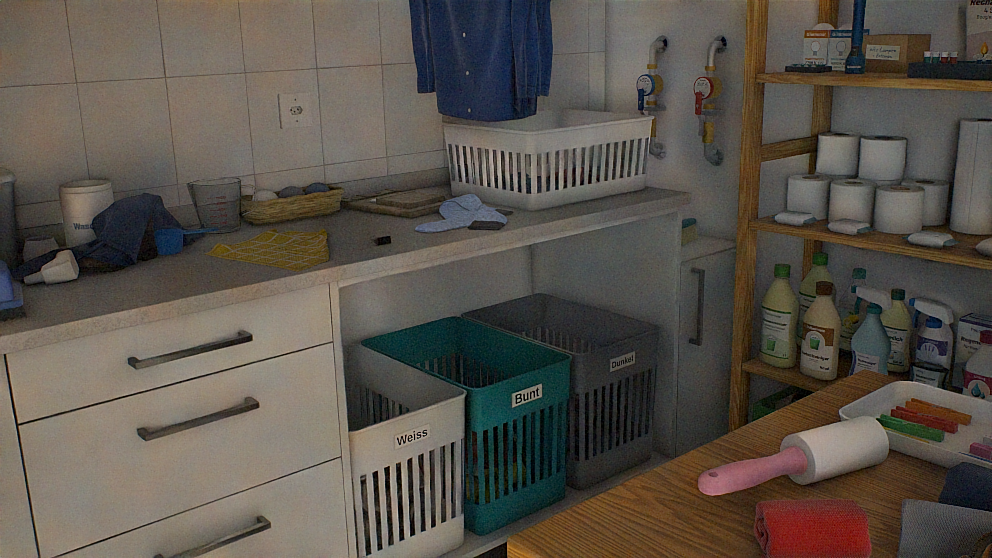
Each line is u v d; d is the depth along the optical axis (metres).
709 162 2.911
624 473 2.700
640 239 2.715
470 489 2.367
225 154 2.358
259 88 2.383
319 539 2.021
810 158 2.596
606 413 2.599
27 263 1.877
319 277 1.877
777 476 0.959
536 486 2.477
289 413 1.914
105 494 1.698
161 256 2.017
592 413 2.560
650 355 2.671
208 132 2.319
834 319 2.338
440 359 2.820
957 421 1.106
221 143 2.346
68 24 2.071
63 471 1.641
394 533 2.191
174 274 1.868
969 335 2.261
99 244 1.906
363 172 2.627
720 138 2.864
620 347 2.577
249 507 1.895
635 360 2.631
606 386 2.574
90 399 1.648
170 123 2.257
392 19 2.595
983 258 1.998
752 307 2.500
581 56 3.079
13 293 1.590
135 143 2.210
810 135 2.635
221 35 2.295
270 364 1.865
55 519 1.648
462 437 2.267
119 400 1.682
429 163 2.767
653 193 2.587
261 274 1.852
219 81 2.313
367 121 2.605
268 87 2.398
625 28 3.060
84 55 2.102
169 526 1.790
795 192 2.408
